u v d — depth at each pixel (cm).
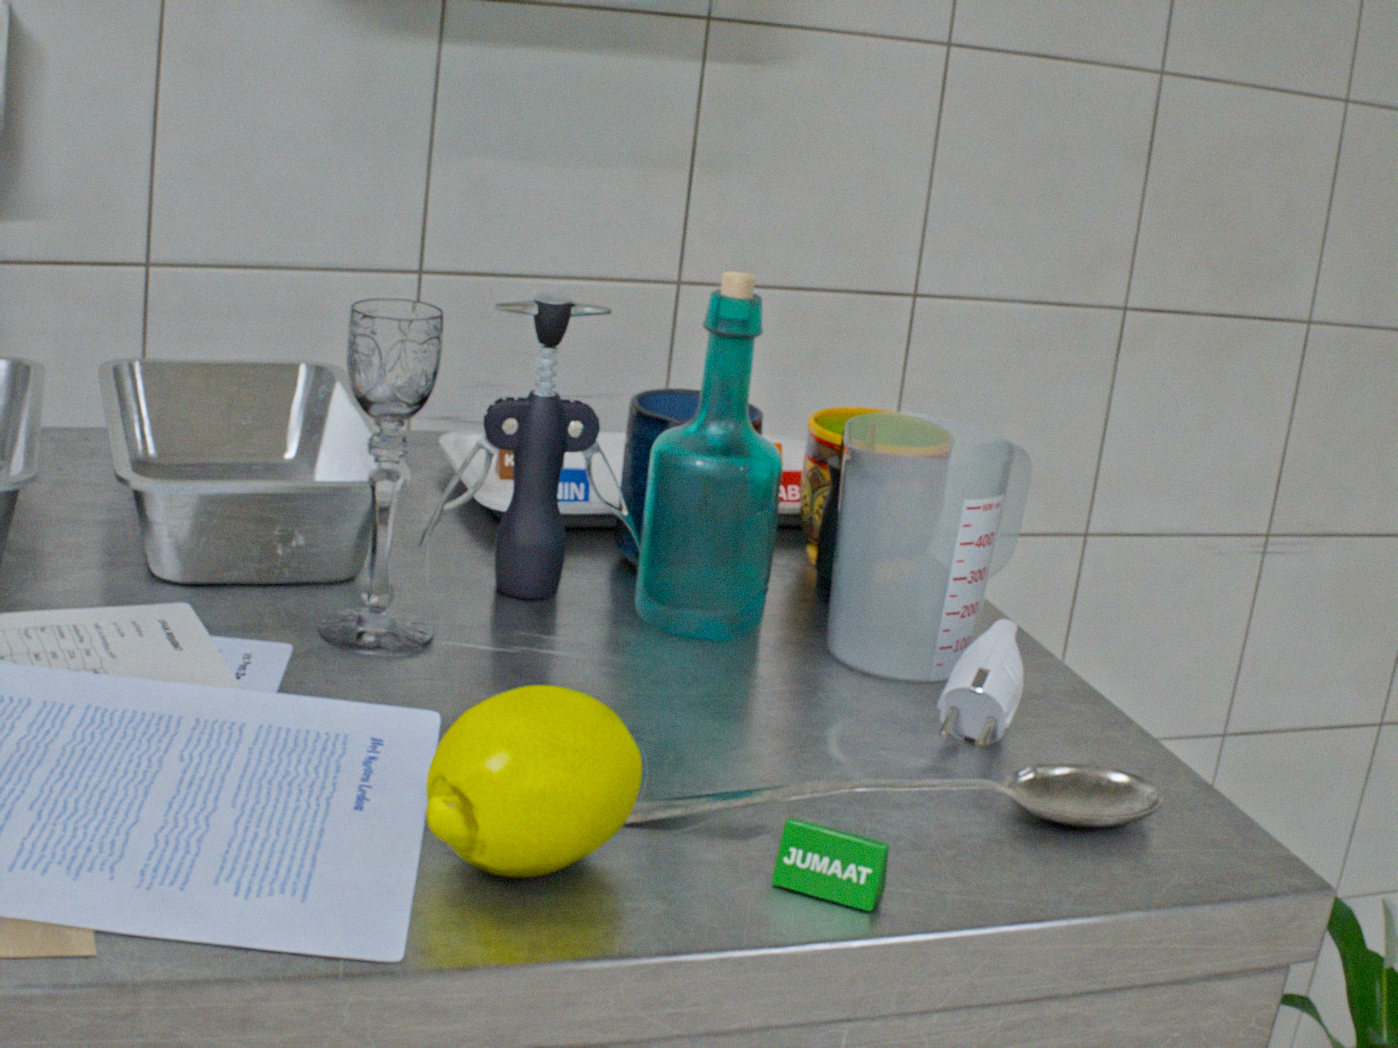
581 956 70.4
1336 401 167.5
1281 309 162.1
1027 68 146.7
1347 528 172.8
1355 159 159.5
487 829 72.0
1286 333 163.1
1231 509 167.5
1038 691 100.7
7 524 96.4
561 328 101.2
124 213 128.5
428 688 92.1
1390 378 168.7
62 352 130.3
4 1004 63.0
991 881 79.6
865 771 88.8
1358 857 188.3
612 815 74.3
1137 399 160.3
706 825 81.8
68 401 131.6
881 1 141.0
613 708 92.5
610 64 136.1
